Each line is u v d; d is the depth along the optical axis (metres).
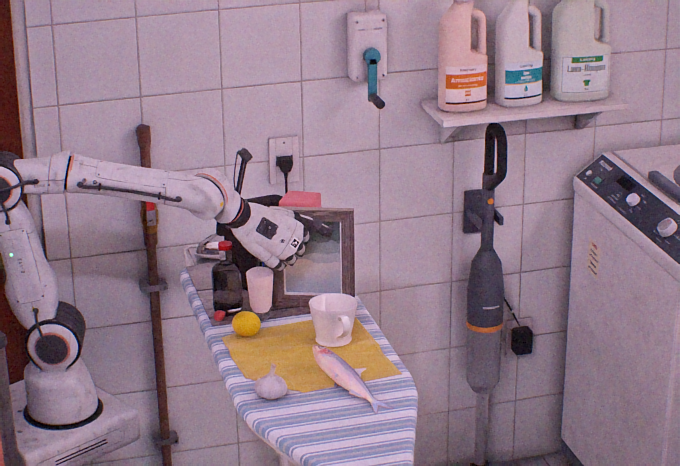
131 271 3.768
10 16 3.148
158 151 3.670
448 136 3.798
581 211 3.963
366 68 3.674
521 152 3.947
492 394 4.207
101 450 3.103
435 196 3.925
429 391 4.145
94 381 3.853
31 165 2.911
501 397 4.220
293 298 3.245
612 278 3.818
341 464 2.666
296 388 2.921
